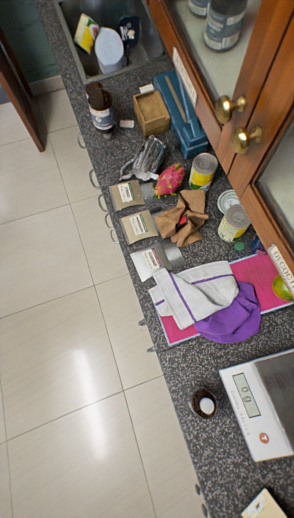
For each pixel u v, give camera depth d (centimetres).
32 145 225.0
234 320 86.0
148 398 164.7
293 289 45.0
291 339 86.4
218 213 100.6
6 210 207.5
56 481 155.4
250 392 78.6
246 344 86.3
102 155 110.5
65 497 153.3
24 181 214.9
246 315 85.7
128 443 158.6
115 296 184.0
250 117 42.1
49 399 166.9
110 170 108.2
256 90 39.0
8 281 190.4
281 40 33.3
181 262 95.2
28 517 151.9
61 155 221.3
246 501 75.4
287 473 76.8
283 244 43.9
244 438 79.2
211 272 93.3
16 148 224.5
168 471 154.4
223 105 41.4
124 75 122.4
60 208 206.7
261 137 40.4
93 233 199.2
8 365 173.8
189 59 56.0
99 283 187.4
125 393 166.0
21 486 155.6
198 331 87.4
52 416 164.2
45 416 164.4
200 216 92.7
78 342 175.9
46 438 161.2
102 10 142.4
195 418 80.8
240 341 86.0
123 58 140.3
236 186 51.5
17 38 204.6
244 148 40.0
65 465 157.1
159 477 153.8
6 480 156.9
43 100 238.3
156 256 94.2
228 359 85.2
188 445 79.0
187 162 107.9
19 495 154.6
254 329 86.5
